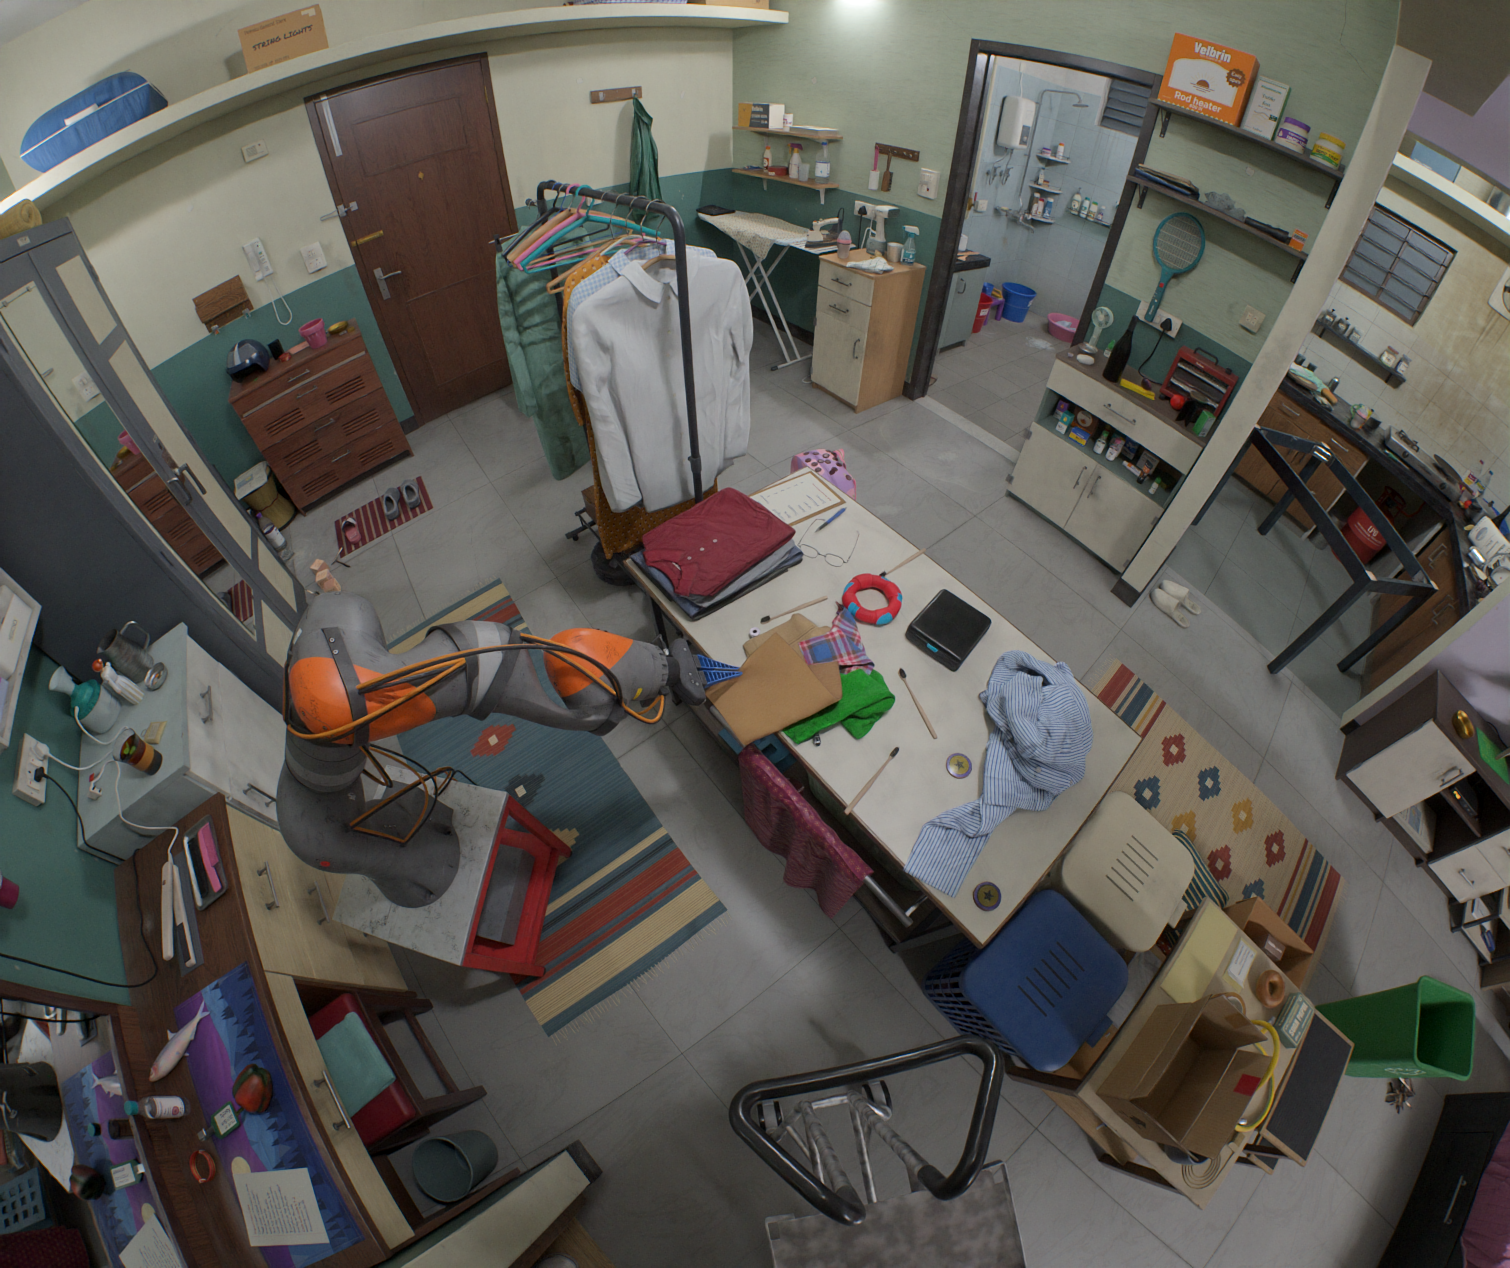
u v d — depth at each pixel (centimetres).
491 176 232.2
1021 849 98.2
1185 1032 77.9
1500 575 136.8
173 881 78.1
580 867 161.8
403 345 267.1
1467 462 185.1
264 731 134.5
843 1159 112.6
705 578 125.6
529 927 136.4
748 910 156.9
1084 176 333.2
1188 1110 75.5
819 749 110.8
